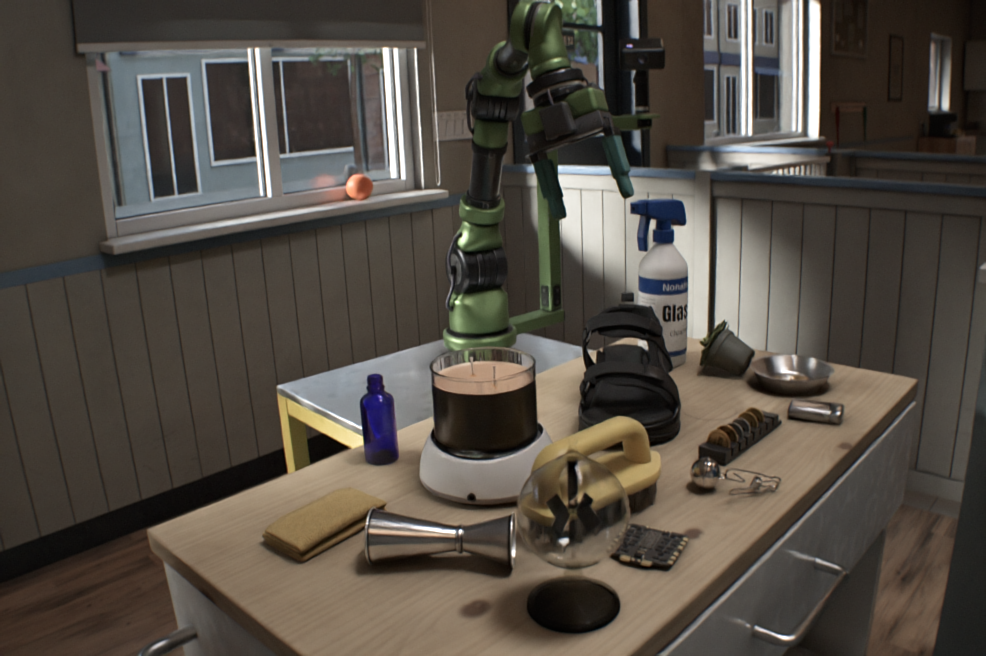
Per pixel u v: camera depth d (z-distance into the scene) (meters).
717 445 0.804
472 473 0.729
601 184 3.004
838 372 1.040
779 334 2.640
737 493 0.722
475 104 1.207
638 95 1.654
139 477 2.493
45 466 2.259
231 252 2.626
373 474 0.816
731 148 4.151
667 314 1.074
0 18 1.977
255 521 0.726
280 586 0.620
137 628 1.993
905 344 2.341
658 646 0.553
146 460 2.503
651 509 0.716
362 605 0.592
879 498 0.929
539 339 1.720
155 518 2.555
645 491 0.739
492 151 1.263
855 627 1.105
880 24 6.896
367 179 2.912
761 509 0.701
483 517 0.719
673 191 2.794
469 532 0.631
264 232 2.701
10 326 2.131
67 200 2.202
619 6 4.142
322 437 3.021
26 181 2.107
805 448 0.819
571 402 0.989
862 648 1.103
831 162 3.515
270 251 2.732
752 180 2.560
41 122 2.109
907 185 2.213
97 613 2.056
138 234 2.408
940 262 2.213
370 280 3.074
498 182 1.314
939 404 2.302
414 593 0.606
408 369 1.562
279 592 0.612
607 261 3.077
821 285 2.496
